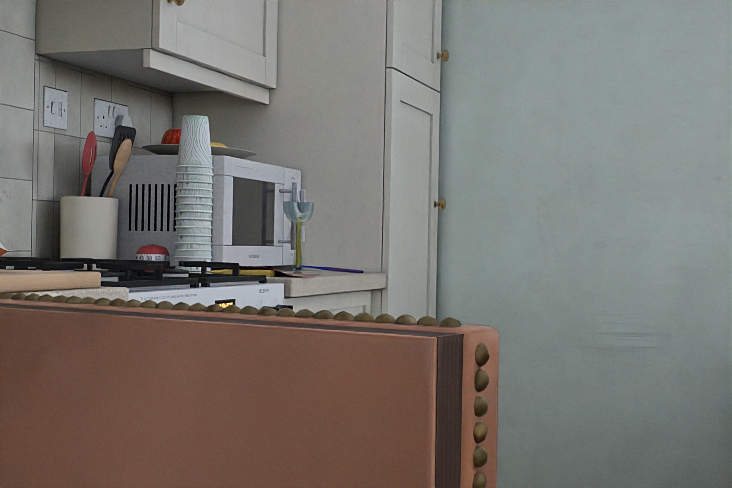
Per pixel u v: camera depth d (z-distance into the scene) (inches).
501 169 121.67
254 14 106.01
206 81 97.86
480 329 19.62
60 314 22.84
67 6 91.24
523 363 120.73
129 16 89.26
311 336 19.43
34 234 92.60
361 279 99.59
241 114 111.92
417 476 18.25
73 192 97.87
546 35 120.09
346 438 18.91
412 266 115.27
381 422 18.58
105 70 100.70
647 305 116.34
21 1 90.36
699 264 114.60
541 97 120.23
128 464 21.53
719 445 113.83
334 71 108.55
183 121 89.80
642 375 116.47
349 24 108.05
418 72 114.97
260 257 100.03
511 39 121.39
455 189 123.42
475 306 122.57
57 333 22.80
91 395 22.12
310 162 109.35
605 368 117.76
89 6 90.53
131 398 21.53
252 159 111.47
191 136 89.22
